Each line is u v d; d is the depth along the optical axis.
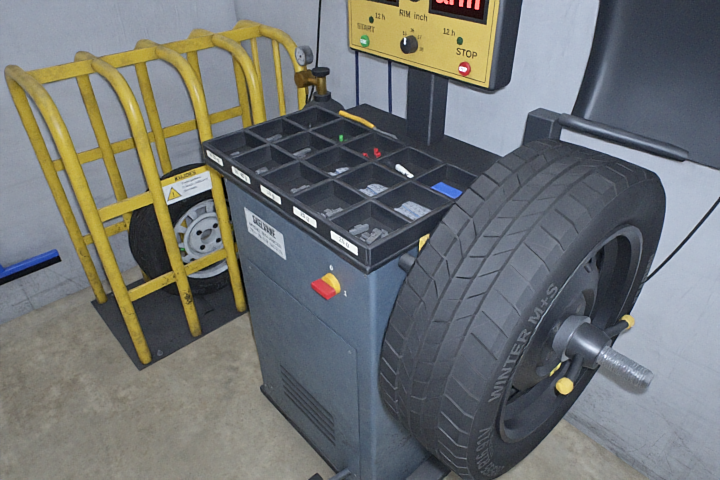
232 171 1.136
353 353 1.105
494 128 1.411
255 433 1.638
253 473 1.529
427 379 0.767
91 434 1.644
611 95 1.020
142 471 1.539
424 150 1.244
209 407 1.721
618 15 0.950
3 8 1.641
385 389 0.866
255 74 1.682
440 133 1.269
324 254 1.032
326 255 1.027
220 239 2.095
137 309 2.109
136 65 1.836
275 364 1.523
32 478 1.526
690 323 1.215
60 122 1.360
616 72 1.002
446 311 0.735
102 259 1.597
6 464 1.564
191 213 1.973
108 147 1.889
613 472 1.516
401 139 1.297
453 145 1.265
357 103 1.720
